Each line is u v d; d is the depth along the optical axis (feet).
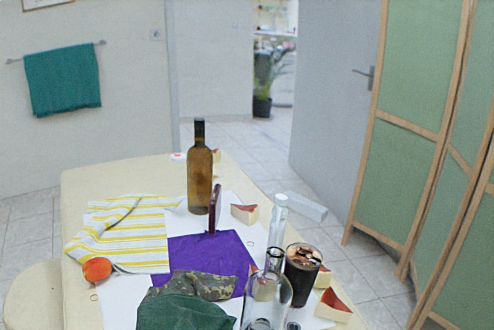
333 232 7.120
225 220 3.478
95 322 2.727
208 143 10.470
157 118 7.836
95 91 6.847
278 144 10.377
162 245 3.232
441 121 3.883
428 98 3.828
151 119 7.831
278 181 8.651
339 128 6.385
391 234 5.799
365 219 6.087
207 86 10.922
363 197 5.864
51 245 7.355
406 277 6.120
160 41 6.460
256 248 3.166
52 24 5.760
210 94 11.155
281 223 2.817
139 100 7.438
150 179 4.158
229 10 8.904
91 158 8.283
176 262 3.090
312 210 7.309
